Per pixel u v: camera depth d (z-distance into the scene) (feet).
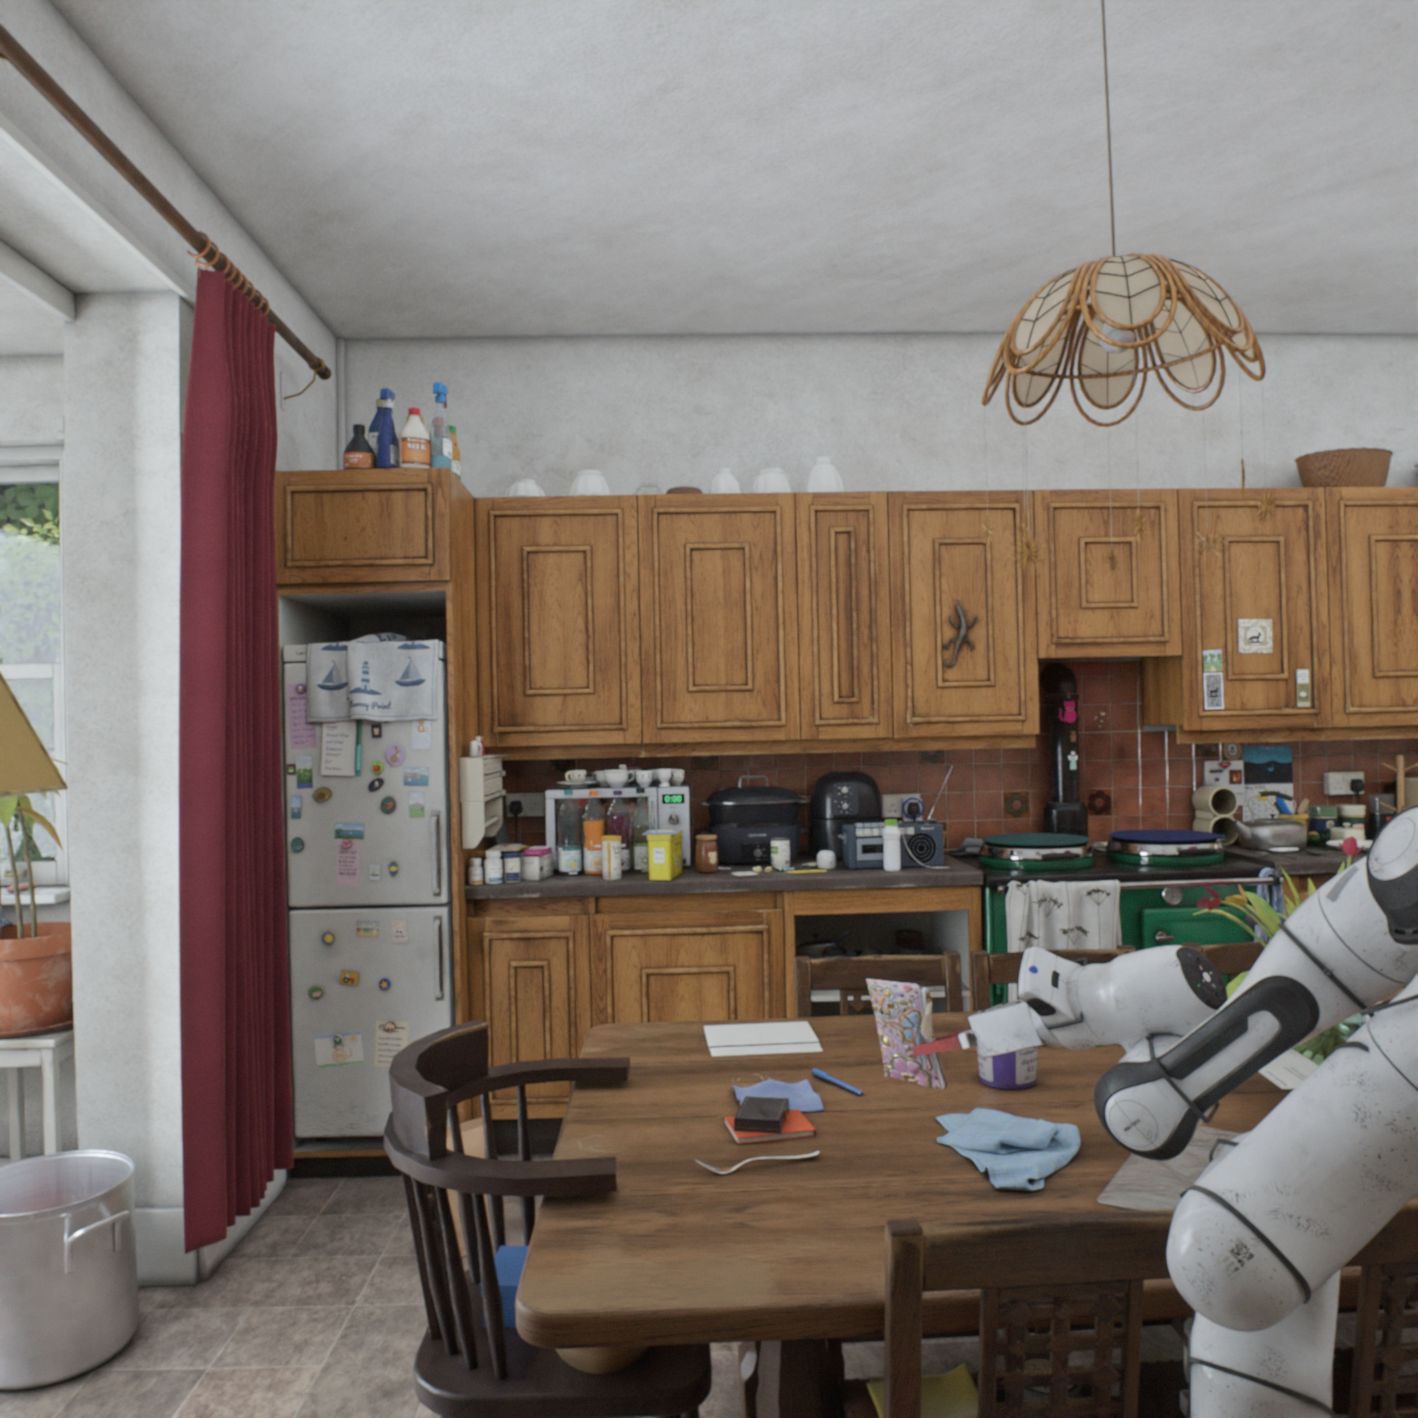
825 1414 4.974
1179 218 10.674
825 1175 5.122
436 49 7.761
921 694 12.618
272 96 8.268
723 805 12.545
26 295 8.401
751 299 12.594
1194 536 12.731
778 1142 5.546
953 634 12.639
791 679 12.562
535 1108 11.464
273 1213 10.248
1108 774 13.821
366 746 11.002
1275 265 11.819
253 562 9.386
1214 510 12.766
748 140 9.122
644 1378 5.117
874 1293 4.031
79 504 8.973
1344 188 10.058
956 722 12.625
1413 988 2.679
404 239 10.811
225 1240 9.348
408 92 8.286
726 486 12.757
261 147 8.997
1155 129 9.022
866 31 7.674
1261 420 13.970
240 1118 8.874
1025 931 11.191
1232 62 8.071
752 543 12.566
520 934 11.454
